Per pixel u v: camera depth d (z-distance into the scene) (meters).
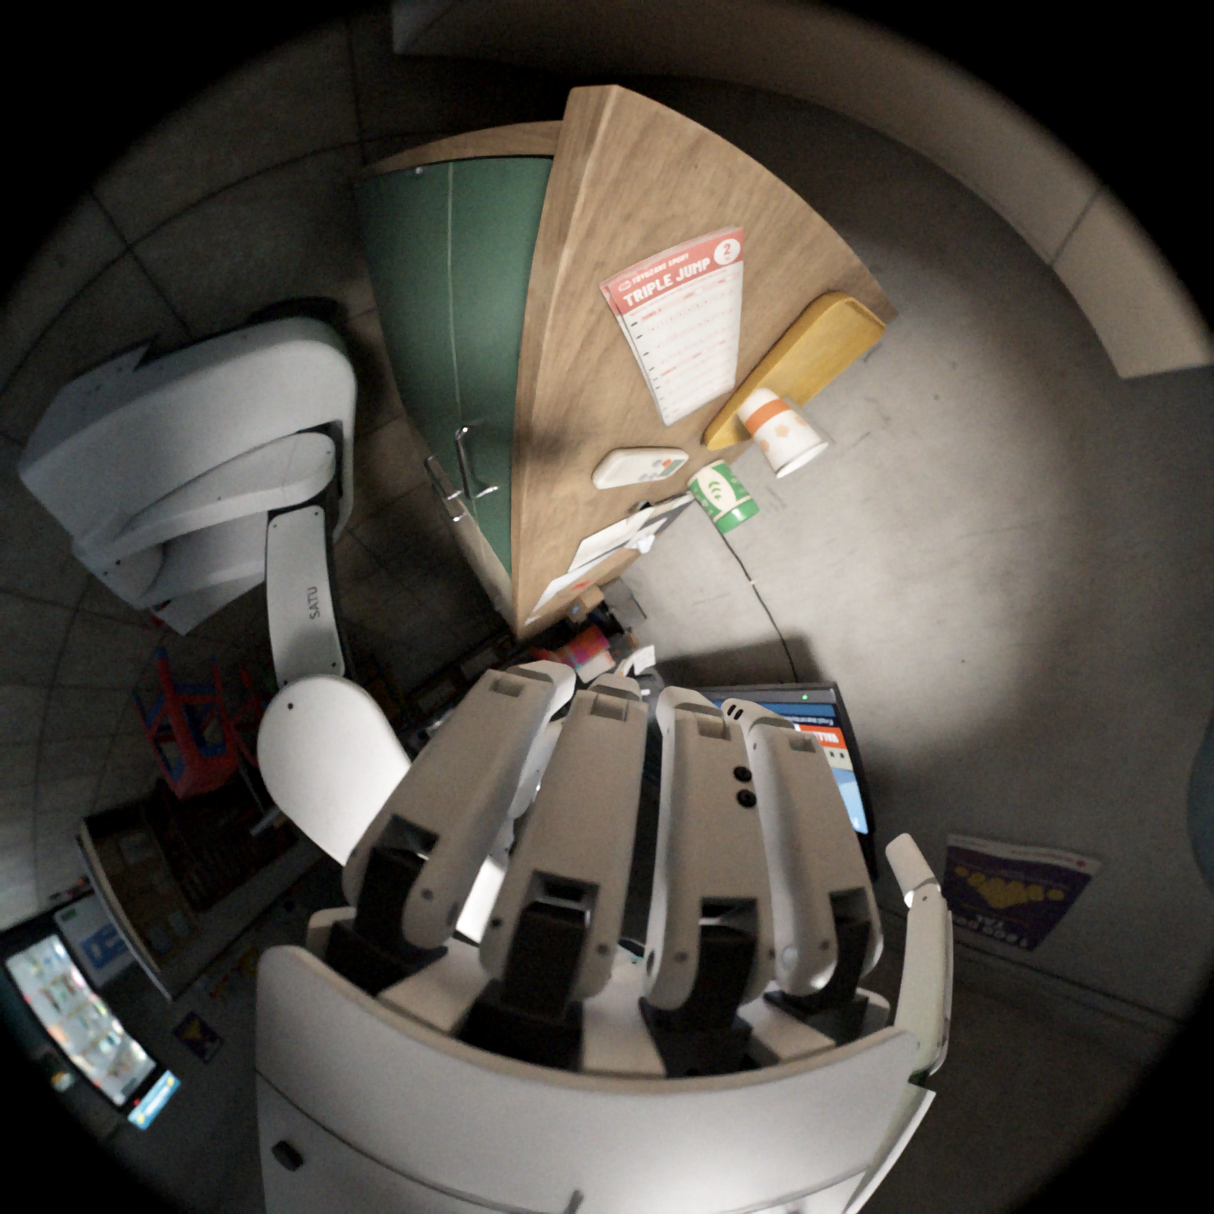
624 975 0.251
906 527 0.285
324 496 0.314
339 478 0.442
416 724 4.364
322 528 0.301
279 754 0.186
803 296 0.088
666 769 0.056
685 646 1.093
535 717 0.058
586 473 0.267
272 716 0.191
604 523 0.449
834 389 0.247
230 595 0.358
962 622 0.256
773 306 0.101
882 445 0.245
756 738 0.063
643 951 0.401
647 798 3.942
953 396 0.108
